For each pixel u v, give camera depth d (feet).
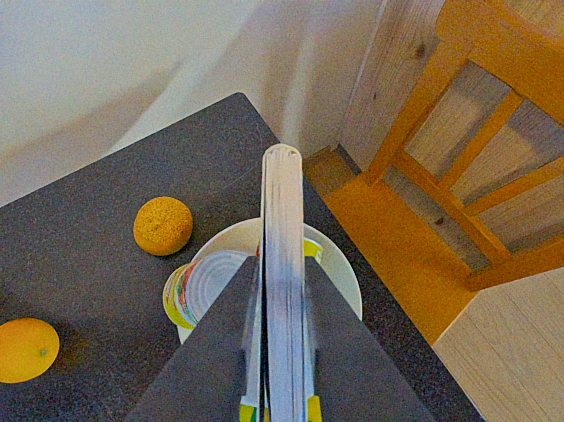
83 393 1.361
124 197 1.623
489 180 2.593
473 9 1.591
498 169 2.476
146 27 1.730
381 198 2.746
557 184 2.169
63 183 1.631
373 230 2.658
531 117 2.090
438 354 3.824
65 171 2.208
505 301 4.046
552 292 4.107
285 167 0.379
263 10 2.051
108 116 2.043
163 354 1.417
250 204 1.642
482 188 2.690
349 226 2.659
